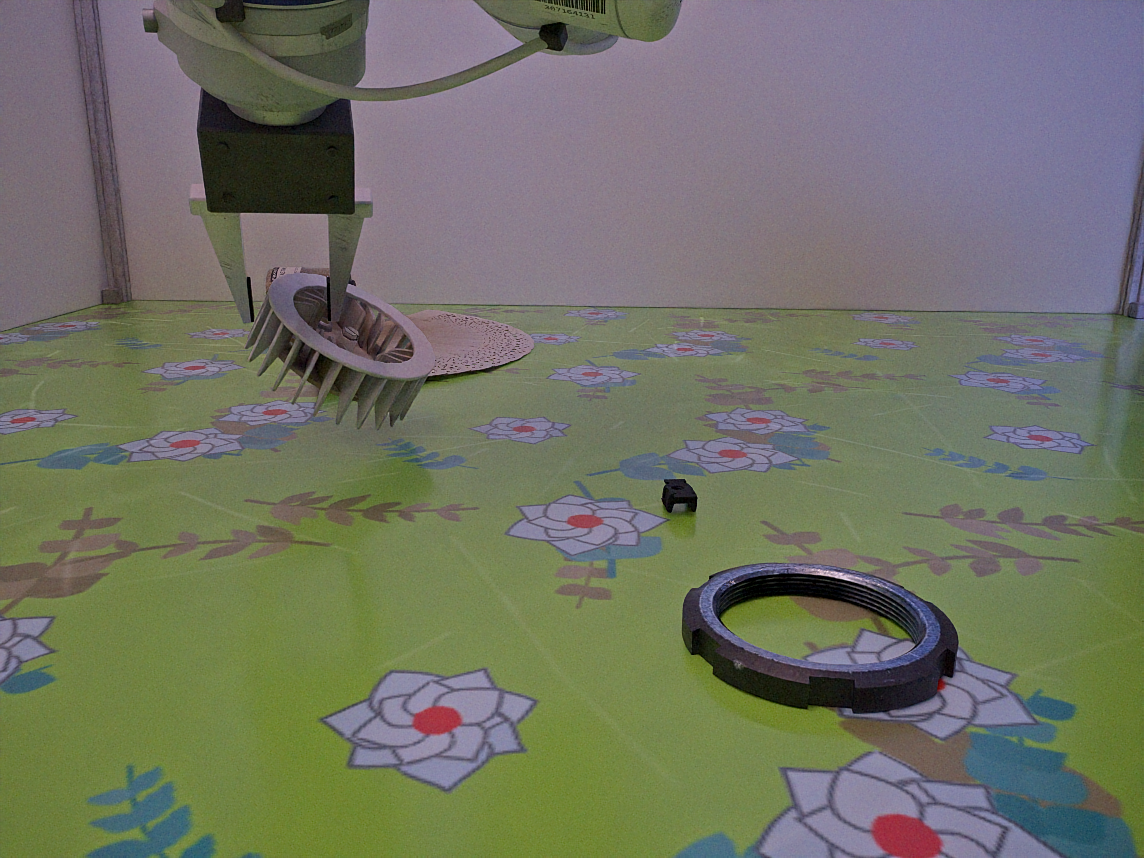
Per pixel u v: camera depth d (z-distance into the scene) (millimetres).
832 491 517
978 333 1025
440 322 1030
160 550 429
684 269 1177
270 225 1178
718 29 1101
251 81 448
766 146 1135
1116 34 1089
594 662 336
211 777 271
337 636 353
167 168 1163
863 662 338
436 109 1135
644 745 288
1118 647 350
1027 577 410
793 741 291
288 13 427
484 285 1191
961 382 787
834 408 697
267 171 500
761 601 385
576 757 282
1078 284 1168
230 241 554
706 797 264
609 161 1145
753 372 817
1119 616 375
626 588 395
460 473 541
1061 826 254
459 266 1185
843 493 514
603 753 284
